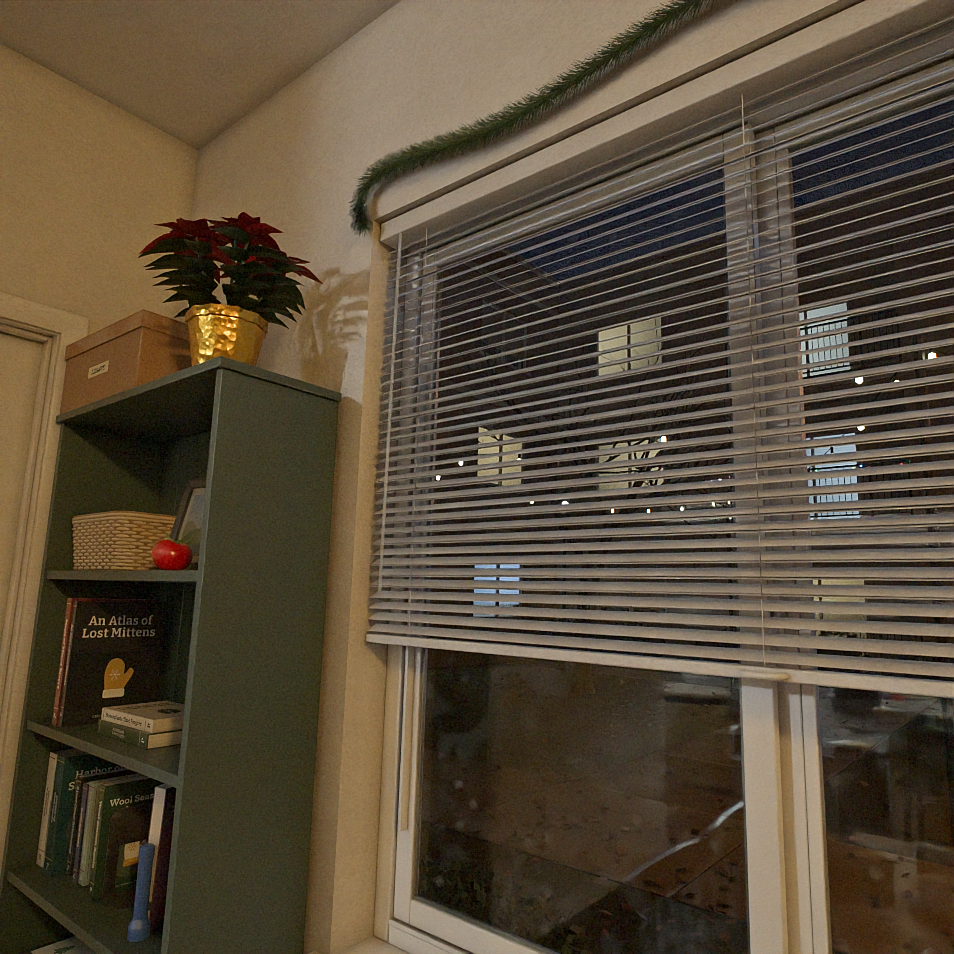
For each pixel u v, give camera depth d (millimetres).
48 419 1664
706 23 1009
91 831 1434
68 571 1517
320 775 1297
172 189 1961
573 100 1148
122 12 1553
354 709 1301
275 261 1388
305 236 1602
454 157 1315
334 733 1290
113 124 1846
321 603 1330
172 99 1825
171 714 1370
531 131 1198
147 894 1228
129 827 1411
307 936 1256
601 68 1085
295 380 1317
